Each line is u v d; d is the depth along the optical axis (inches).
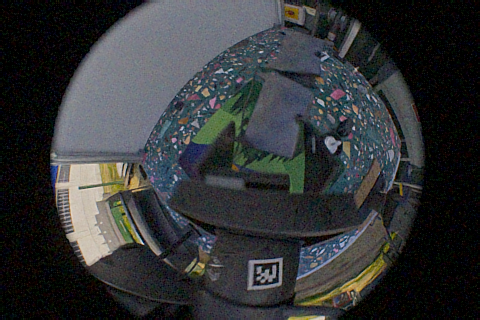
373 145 5.59
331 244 7.12
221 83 10.07
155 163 12.87
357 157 6.60
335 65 6.08
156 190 13.05
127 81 4.74
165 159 12.22
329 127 7.52
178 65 8.14
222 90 10.05
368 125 5.69
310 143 3.20
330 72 6.61
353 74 5.21
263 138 4.11
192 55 8.04
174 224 33.41
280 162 8.81
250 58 9.11
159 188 12.80
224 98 10.01
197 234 10.82
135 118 9.12
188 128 11.14
